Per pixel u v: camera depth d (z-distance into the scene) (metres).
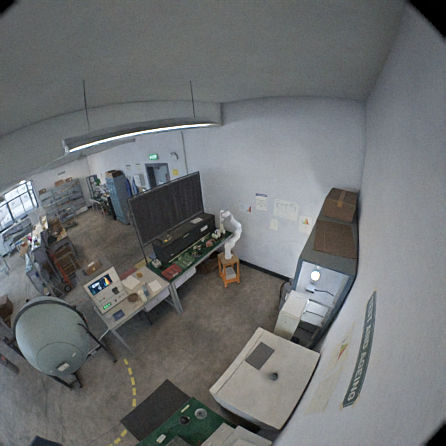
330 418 0.294
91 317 2.921
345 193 1.801
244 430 0.640
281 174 2.589
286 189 2.648
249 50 0.681
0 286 3.416
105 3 0.159
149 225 2.962
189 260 3.105
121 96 1.249
